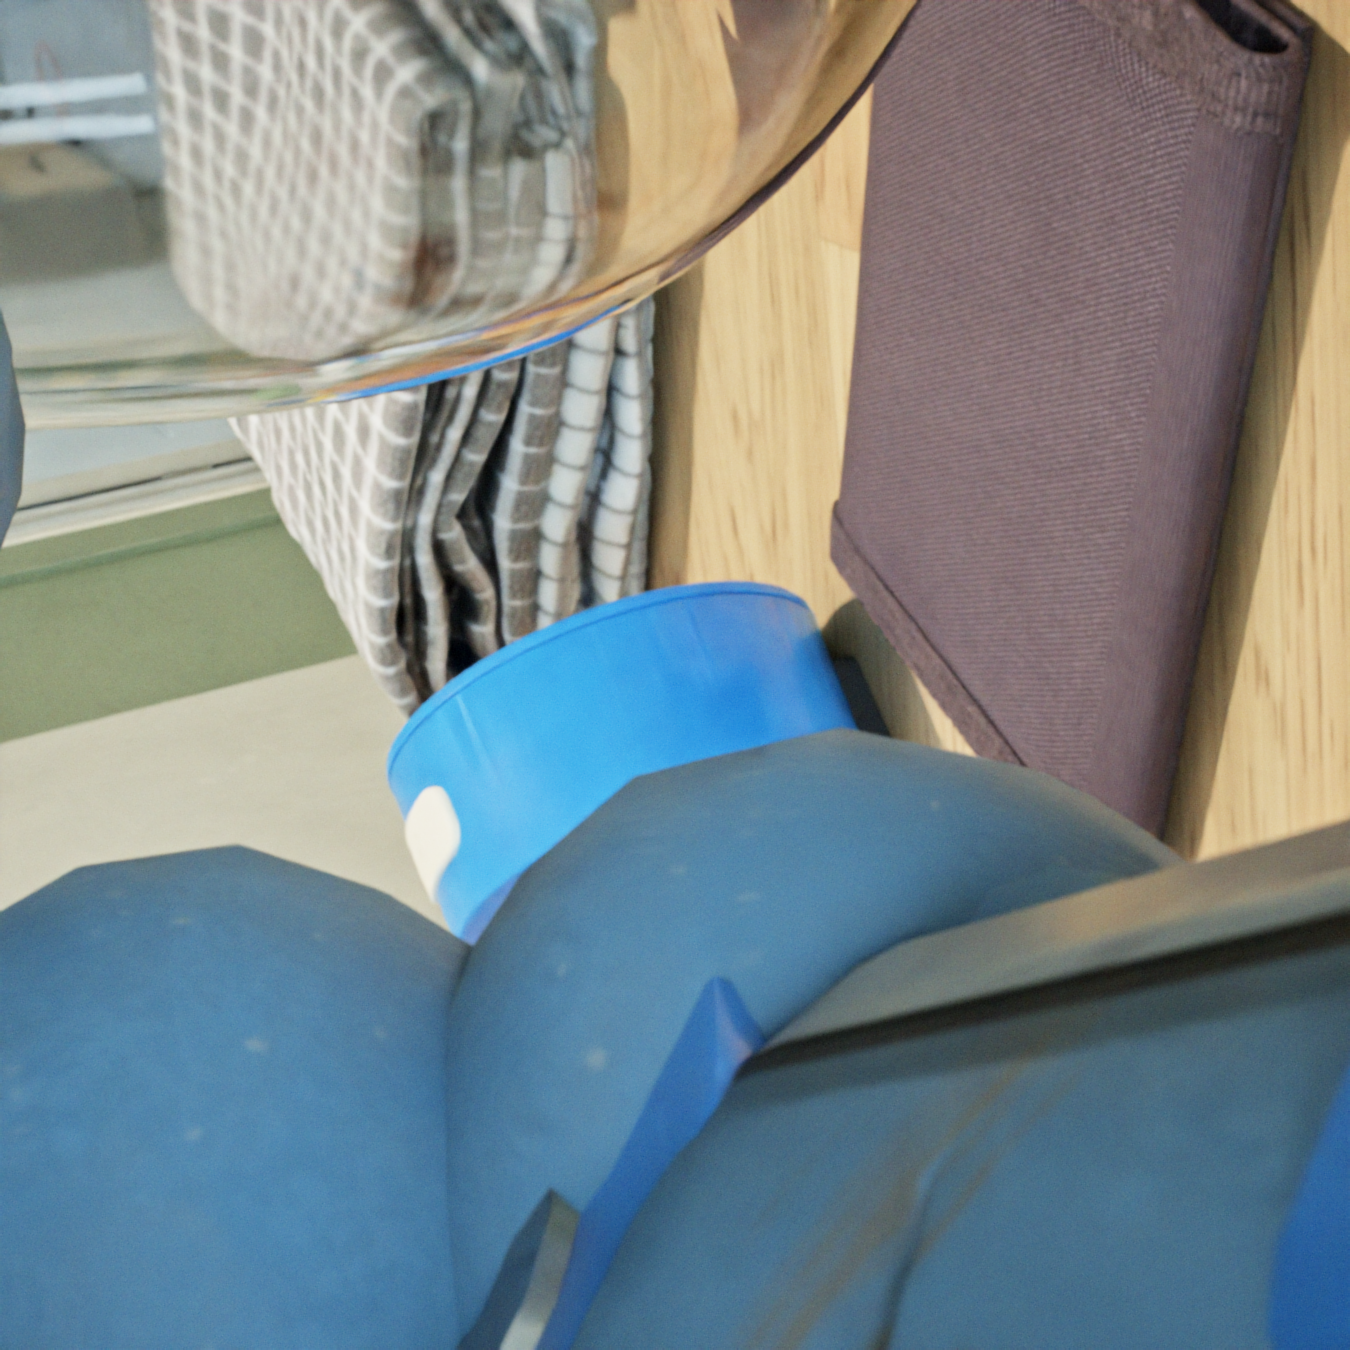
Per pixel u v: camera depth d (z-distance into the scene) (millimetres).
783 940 50
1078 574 407
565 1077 51
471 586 609
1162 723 408
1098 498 396
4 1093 52
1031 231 394
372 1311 51
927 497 448
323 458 607
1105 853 54
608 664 494
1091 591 405
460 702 502
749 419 556
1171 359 371
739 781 55
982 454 425
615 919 52
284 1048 53
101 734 1425
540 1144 51
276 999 54
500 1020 53
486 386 575
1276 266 369
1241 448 388
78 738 1423
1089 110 371
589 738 491
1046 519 411
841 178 488
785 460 543
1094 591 405
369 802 1304
